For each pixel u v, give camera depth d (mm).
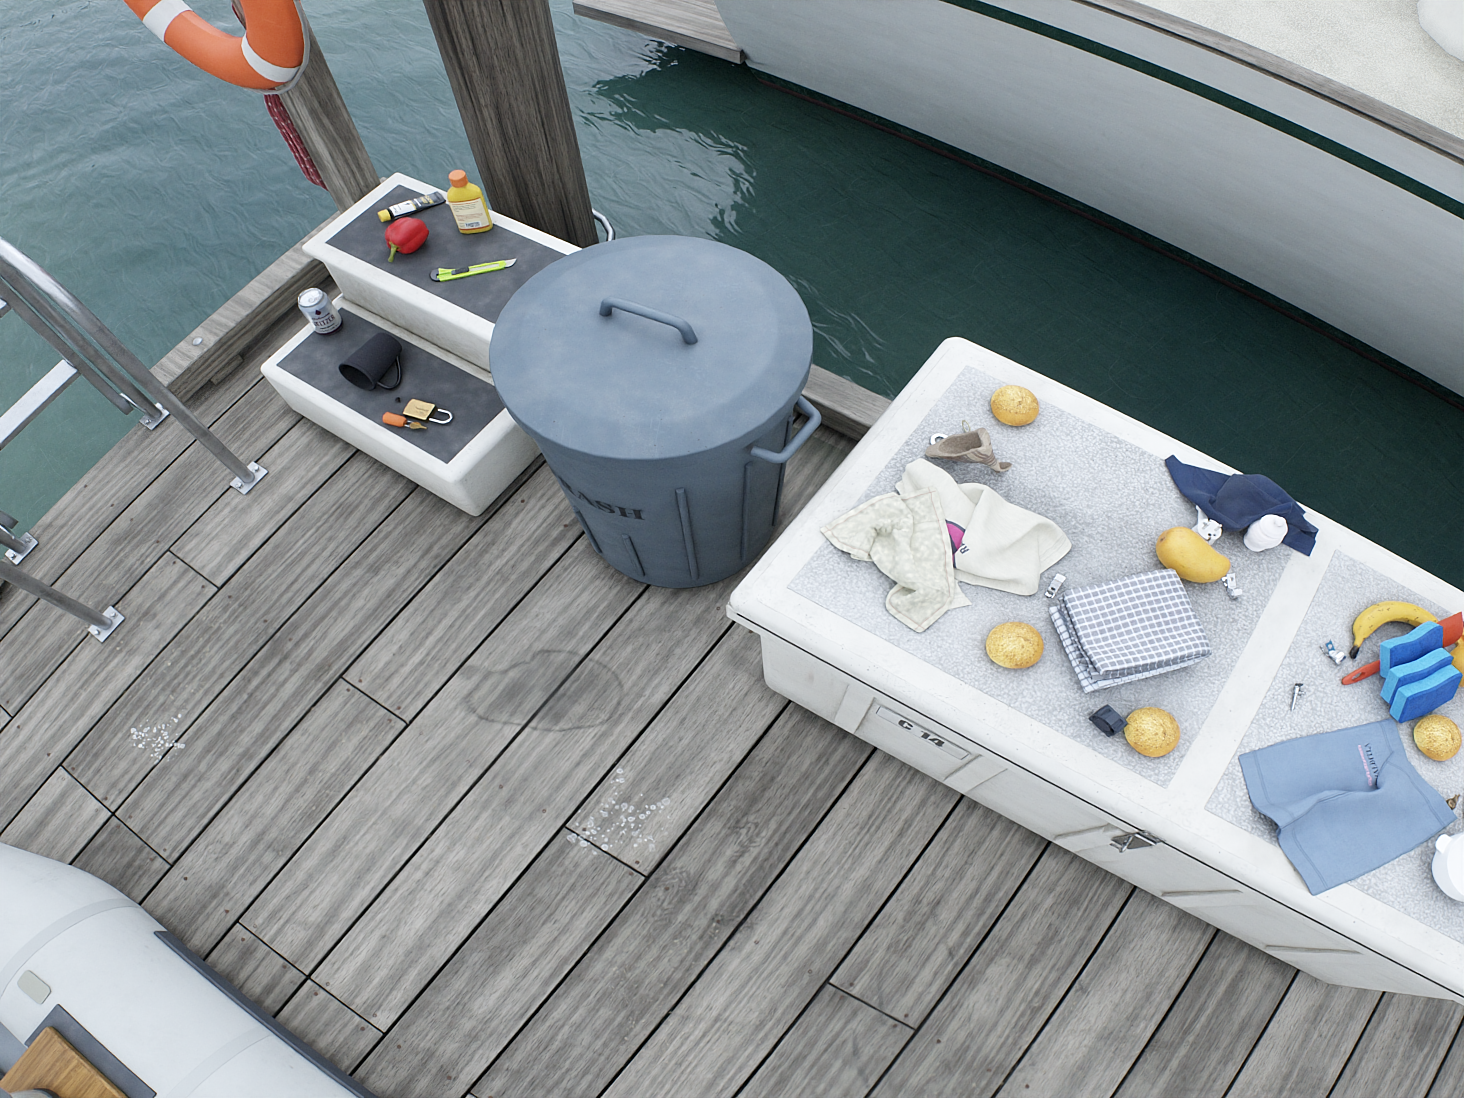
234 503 2077
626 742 1832
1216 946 1629
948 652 1294
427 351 2009
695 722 1849
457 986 1624
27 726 1838
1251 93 1831
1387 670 1239
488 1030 1588
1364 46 1801
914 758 1689
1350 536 1364
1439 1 1767
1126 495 1398
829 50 2700
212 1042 1318
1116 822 1251
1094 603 1257
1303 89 1729
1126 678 1242
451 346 1990
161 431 2172
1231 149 2063
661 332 1384
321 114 1836
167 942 1473
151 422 2177
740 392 1348
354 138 1958
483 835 1751
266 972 1625
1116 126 2264
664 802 1779
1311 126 1811
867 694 1438
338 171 1984
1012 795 1536
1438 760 1192
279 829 1752
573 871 1722
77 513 2074
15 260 1372
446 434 1914
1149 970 1616
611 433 1328
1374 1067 1504
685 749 1825
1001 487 1405
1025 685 1271
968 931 1662
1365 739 1218
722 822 1762
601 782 1827
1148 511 1385
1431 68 1767
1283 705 1248
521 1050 1572
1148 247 2962
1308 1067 1514
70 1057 1231
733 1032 1587
